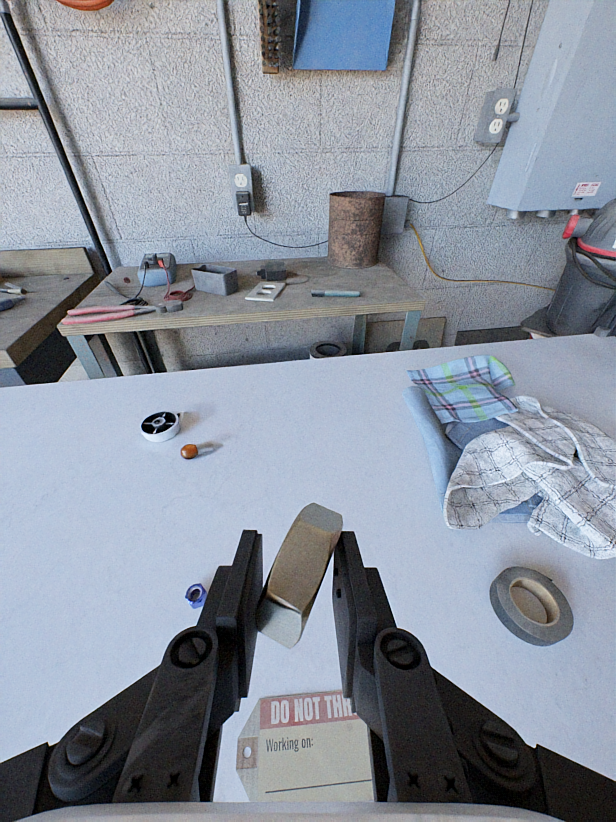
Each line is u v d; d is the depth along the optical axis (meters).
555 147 0.823
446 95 0.844
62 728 0.247
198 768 0.055
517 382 0.594
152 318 0.656
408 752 0.055
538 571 0.333
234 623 0.079
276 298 0.734
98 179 0.851
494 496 0.389
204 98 0.781
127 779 0.051
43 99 0.721
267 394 0.573
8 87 0.723
